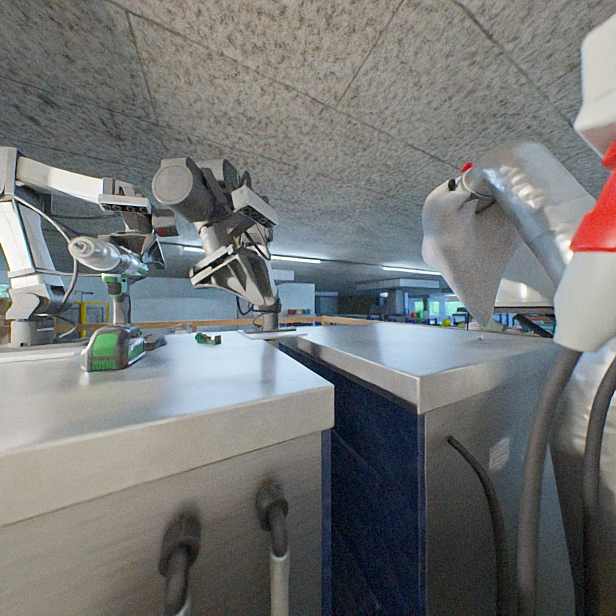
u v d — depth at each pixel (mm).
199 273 308
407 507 319
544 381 186
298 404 250
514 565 421
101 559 175
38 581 160
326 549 268
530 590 189
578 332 162
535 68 990
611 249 141
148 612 188
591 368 334
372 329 891
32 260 450
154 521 191
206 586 208
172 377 306
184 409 210
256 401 230
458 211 529
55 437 167
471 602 354
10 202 446
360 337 672
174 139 1410
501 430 406
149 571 189
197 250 3930
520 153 414
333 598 507
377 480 370
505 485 410
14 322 447
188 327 1860
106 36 873
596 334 156
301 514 254
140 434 185
